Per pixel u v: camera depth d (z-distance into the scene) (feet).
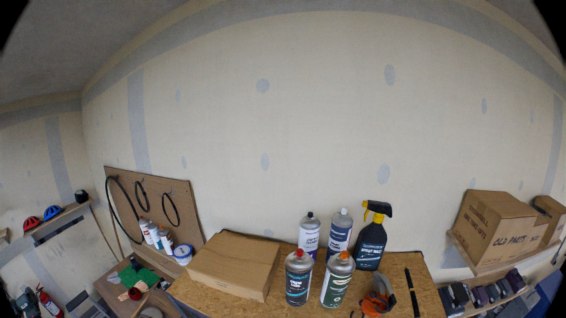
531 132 0.730
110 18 1.228
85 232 3.885
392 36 1.242
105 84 2.695
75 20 0.743
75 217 3.537
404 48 1.245
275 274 1.713
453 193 1.469
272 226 2.288
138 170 2.925
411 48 1.218
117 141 2.981
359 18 1.279
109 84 2.632
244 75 1.805
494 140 1.098
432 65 1.194
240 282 1.363
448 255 1.620
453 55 1.052
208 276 1.420
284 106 1.794
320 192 1.959
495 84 0.901
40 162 2.157
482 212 1.012
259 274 1.468
